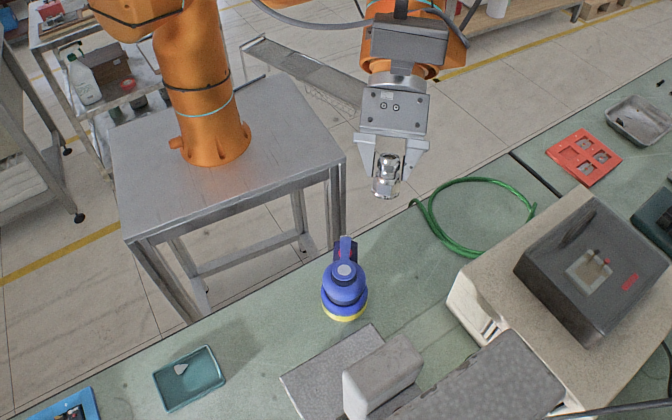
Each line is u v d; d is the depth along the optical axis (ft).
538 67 8.283
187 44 2.093
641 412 1.766
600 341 1.612
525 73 8.106
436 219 2.539
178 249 4.178
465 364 0.776
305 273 2.296
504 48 8.721
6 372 4.162
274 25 9.214
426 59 1.137
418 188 6.075
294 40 8.752
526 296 1.760
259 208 5.818
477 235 2.464
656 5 11.131
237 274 5.145
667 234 2.342
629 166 2.863
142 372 1.906
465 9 8.361
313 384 1.803
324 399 1.760
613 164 2.823
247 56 8.352
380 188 1.598
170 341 2.019
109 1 1.658
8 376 4.134
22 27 8.867
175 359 1.960
